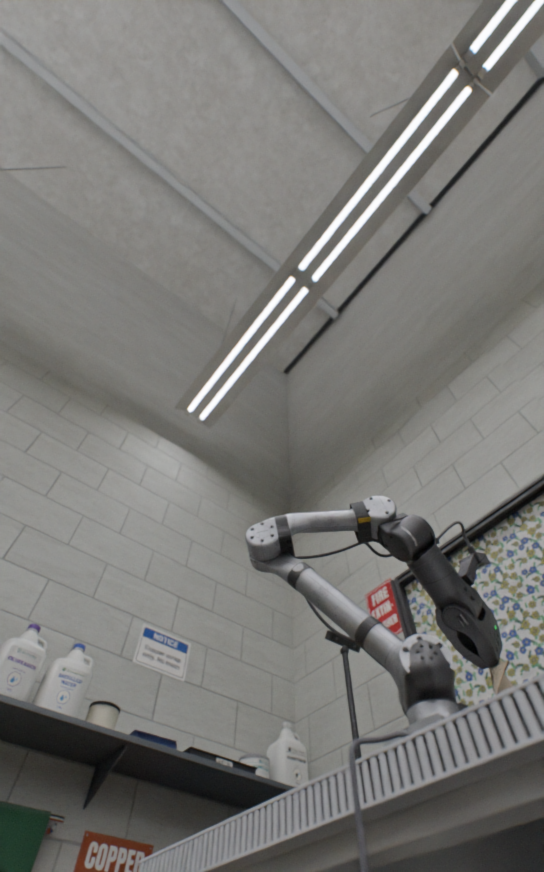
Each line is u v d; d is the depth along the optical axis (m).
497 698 0.390
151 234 4.936
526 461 1.921
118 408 3.126
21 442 2.276
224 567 2.626
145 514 2.503
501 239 3.277
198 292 5.302
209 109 4.302
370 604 2.224
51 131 4.396
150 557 2.321
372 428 3.329
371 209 2.378
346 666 1.295
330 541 2.826
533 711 0.365
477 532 1.697
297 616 2.677
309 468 3.839
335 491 3.112
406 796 0.413
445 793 0.420
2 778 1.363
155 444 2.991
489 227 3.532
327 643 2.329
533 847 0.572
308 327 5.551
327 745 1.964
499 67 2.061
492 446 2.132
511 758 0.366
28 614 1.735
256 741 1.997
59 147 4.471
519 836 0.548
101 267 4.502
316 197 4.736
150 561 2.303
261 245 5.008
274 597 2.729
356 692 1.995
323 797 0.477
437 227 4.432
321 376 4.830
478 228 3.681
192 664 2.054
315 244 2.513
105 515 2.314
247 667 2.243
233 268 5.148
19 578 1.806
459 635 0.755
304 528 0.847
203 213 4.820
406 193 2.333
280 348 5.707
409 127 2.178
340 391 4.190
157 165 4.397
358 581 2.398
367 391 3.729
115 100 4.259
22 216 4.138
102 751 1.466
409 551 0.763
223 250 5.036
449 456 2.345
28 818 1.279
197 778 1.593
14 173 4.597
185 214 4.824
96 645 1.826
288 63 3.959
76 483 2.331
